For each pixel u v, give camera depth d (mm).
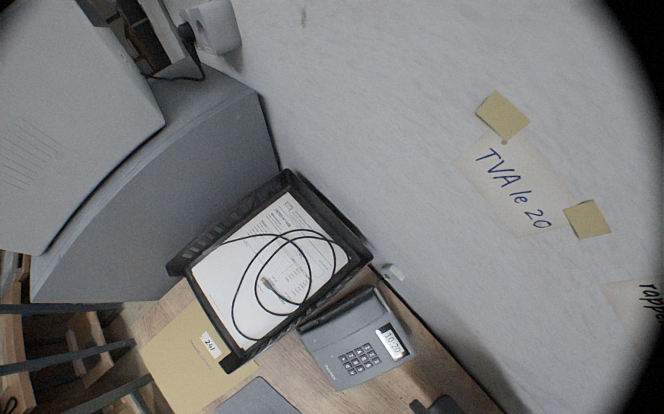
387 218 249
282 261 351
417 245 225
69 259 166
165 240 336
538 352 101
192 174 281
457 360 340
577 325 57
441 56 68
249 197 347
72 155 132
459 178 116
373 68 110
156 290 428
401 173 170
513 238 95
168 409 742
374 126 156
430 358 314
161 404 751
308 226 376
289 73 187
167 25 362
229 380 312
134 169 200
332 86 157
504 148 72
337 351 312
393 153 161
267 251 360
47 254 155
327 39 115
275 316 313
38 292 131
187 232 378
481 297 161
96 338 690
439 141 111
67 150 123
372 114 147
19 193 89
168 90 285
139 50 1249
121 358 858
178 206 306
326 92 170
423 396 278
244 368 325
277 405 291
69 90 90
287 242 360
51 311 468
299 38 133
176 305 384
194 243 321
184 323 362
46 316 595
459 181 117
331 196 365
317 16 101
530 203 72
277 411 285
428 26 60
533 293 93
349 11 83
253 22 150
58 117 95
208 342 346
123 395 532
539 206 67
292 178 377
